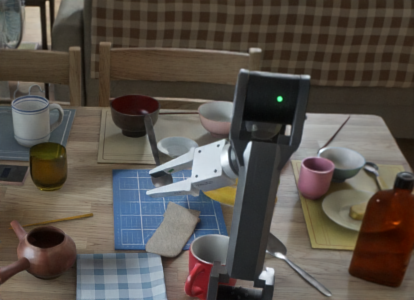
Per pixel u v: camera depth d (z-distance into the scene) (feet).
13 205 4.707
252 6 8.608
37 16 14.844
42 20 10.534
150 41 8.883
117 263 4.172
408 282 4.102
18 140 5.297
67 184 4.927
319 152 4.967
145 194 4.812
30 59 6.145
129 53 6.178
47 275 3.986
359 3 8.551
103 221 4.568
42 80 6.254
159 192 4.315
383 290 4.041
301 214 4.658
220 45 8.866
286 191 4.884
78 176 5.015
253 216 2.810
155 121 5.379
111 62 6.215
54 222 4.553
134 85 9.459
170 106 6.452
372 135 5.563
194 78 6.305
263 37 8.794
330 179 4.682
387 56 8.855
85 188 4.888
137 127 5.320
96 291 3.975
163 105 6.450
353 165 4.992
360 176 5.030
